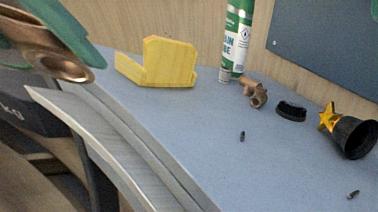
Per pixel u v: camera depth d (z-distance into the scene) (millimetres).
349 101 660
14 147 1367
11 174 1091
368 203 337
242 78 556
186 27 1085
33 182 1072
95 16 1612
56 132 1282
